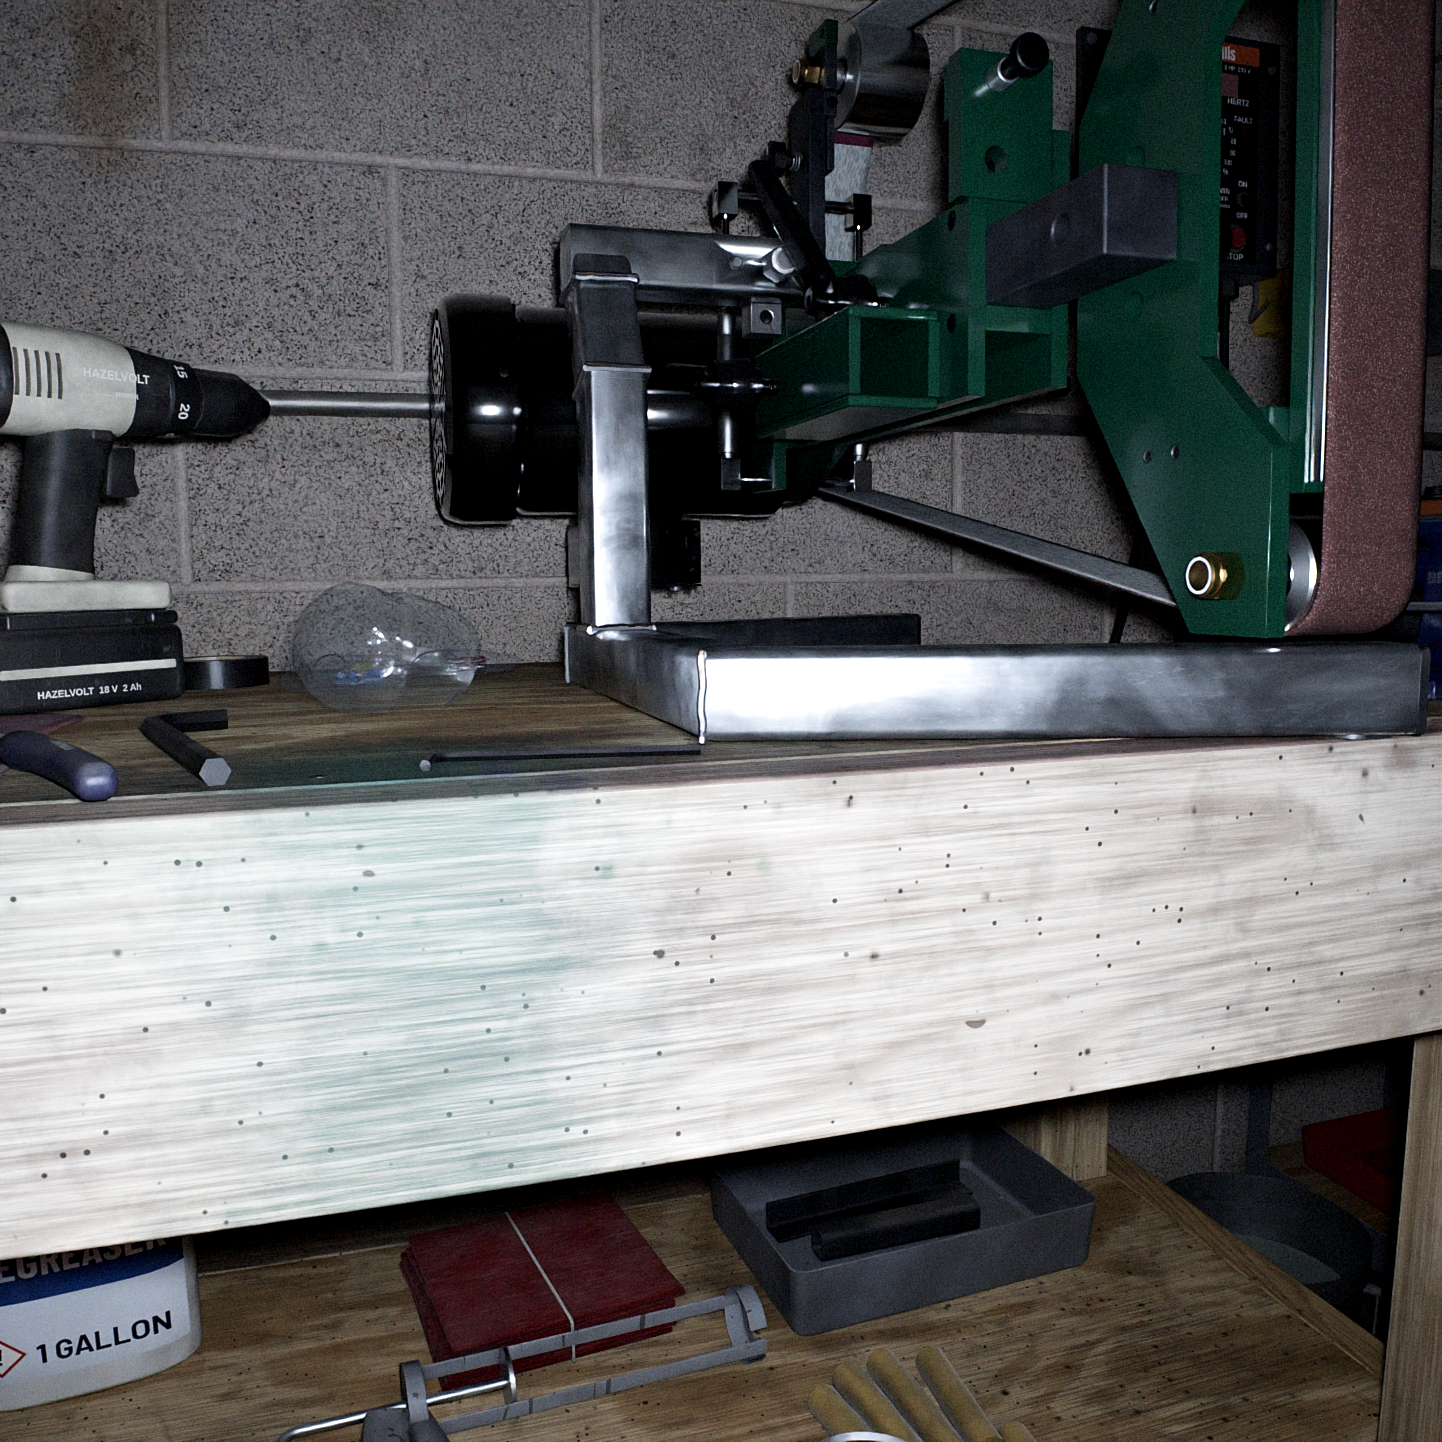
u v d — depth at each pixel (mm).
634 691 603
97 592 678
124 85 1038
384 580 1154
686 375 703
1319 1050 503
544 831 392
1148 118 512
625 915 403
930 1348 831
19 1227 356
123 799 388
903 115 863
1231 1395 802
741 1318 883
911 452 1302
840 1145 1093
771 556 1267
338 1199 385
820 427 682
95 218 1043
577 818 395
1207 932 477
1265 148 1253
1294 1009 496
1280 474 456
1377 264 453
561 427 868
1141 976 470
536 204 1155
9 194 1020
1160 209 493
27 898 347
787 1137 431
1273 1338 862
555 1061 402
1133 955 468
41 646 646
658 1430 782
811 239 663
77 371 660
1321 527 472
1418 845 507
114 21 1029
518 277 1158
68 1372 802
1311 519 476
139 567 1086
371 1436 731
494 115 1134
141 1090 363
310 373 1115
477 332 845
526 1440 774
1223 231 523
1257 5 1372
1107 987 466
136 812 362
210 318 1081
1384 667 479
